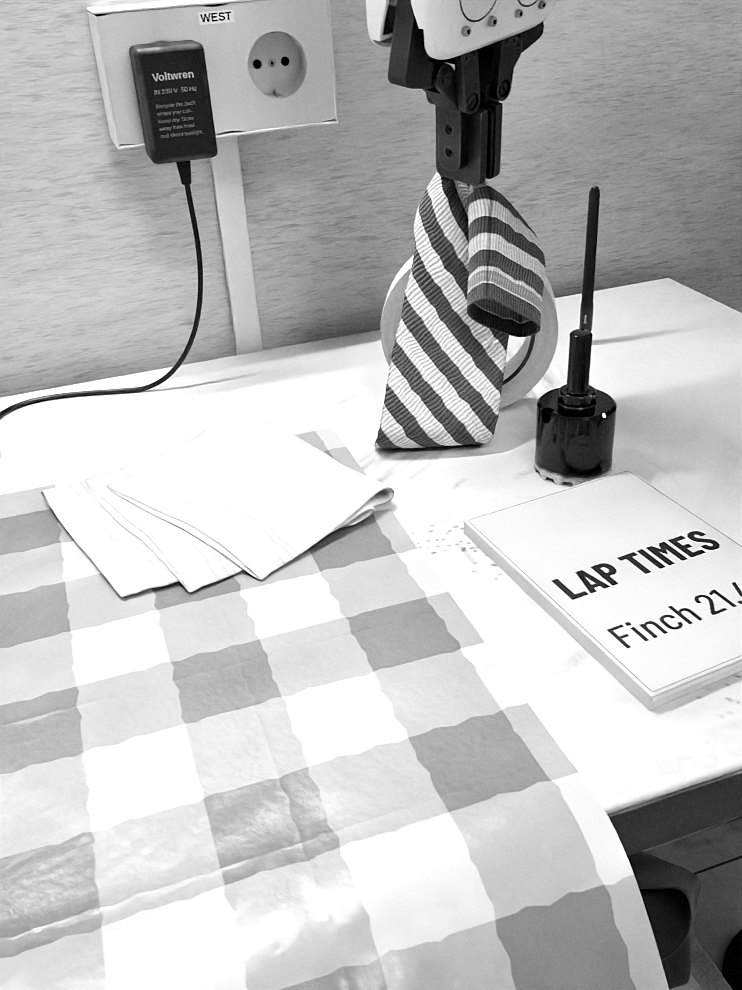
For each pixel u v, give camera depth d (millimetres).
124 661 413
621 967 307
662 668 381
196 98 570
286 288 726
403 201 724
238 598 449
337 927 296
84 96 618
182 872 318
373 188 711
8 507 536
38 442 607
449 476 540
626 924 312
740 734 359
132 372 719
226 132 619
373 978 288
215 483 529
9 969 289
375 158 701
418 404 550
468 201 522
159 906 306
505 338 553
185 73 561
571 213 775
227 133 616
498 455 558
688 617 407
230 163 657
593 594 425
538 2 471
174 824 336
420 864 313
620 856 320
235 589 455
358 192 709
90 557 475
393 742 364
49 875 320
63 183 639
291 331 745
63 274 668
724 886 1200
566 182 761
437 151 520
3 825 339
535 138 734
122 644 424
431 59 477
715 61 752
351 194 708
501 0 449
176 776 355
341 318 753
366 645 413
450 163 508
